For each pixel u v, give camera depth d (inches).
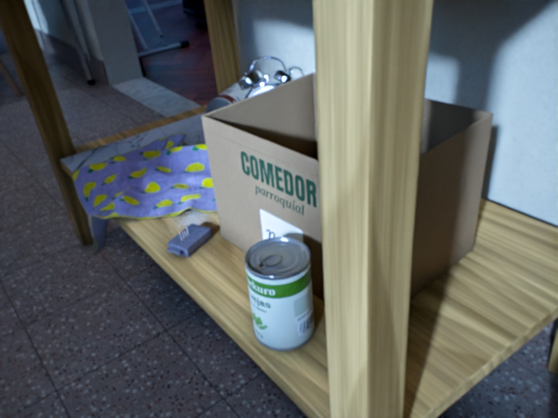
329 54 12.02
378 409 17.55
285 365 23.51
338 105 12.42
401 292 15.56
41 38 110.36
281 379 23.01
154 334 38.39
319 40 12.11
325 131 13.20
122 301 41.81
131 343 37.86
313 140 34.88
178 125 48.24
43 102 41.85
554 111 29.75
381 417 17.91
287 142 33.28
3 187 60.32
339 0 11.16
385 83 11.60
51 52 108.52
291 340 23.89
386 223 13.73
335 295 15.88
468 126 24.11
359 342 15.82
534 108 30.57
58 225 52.38
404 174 13.36
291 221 25.93
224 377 34.51
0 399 34.86
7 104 84.49
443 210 25.23
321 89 12.70
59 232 51.27
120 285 43.53
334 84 12.26
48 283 44.66
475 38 31.81
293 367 23.38
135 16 134.50
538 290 26.27
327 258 15.43
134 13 137.70
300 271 22.18
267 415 31.83
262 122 31.23
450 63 33.78
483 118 24.67
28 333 39.77
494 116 32.73
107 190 38.59
